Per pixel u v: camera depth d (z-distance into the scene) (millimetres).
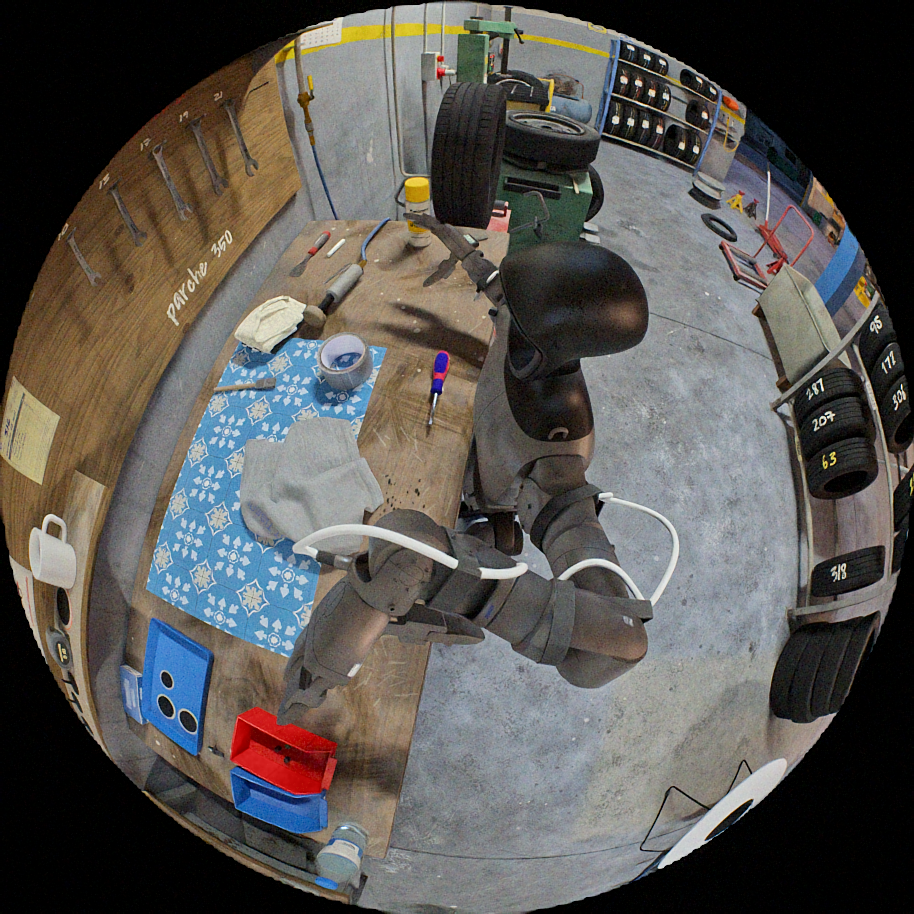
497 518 775
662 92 2101
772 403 1766
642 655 238
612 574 301
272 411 710
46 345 258
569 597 245
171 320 569
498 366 455
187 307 605
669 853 504
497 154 1123
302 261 885
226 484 648
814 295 1585
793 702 903
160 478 651
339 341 722
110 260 348
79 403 376
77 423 378
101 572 465
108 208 271
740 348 1945
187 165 411
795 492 1565
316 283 856
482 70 1053
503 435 432
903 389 482
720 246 2392
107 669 421
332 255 901
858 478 1217
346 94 817
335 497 603
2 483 154
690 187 2984
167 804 328
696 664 1255
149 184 343
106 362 424
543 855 895
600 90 2740
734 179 3642
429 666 1282
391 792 448
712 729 1113
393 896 714
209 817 565
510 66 2703
